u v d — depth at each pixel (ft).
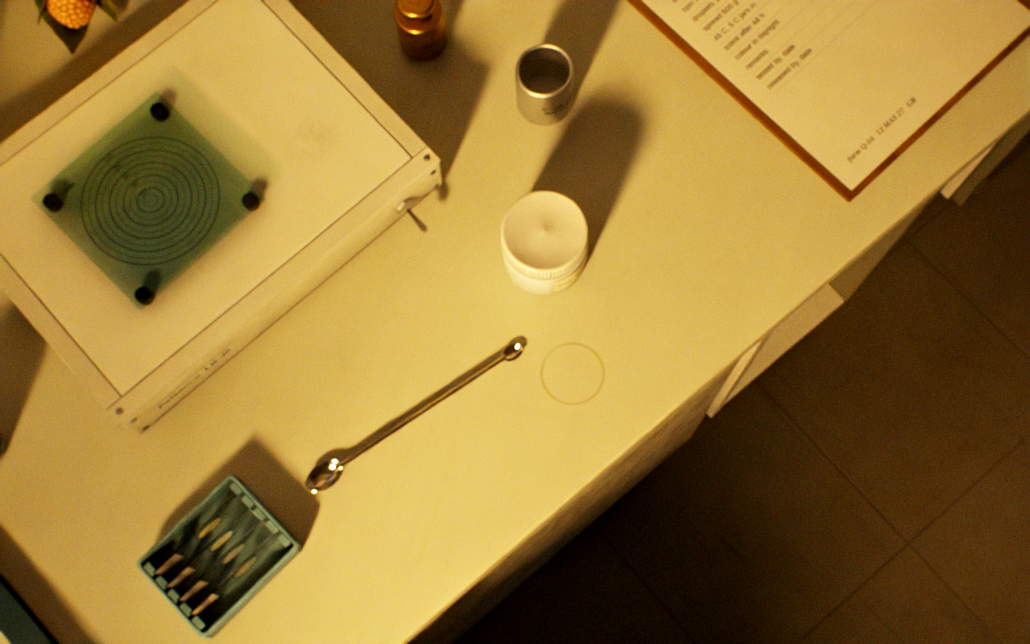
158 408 2.867
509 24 3.220
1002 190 6.189
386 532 2.864
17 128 3.174
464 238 3.060
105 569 2.859
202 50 3.031
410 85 3.180
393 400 2.950
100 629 2.822
